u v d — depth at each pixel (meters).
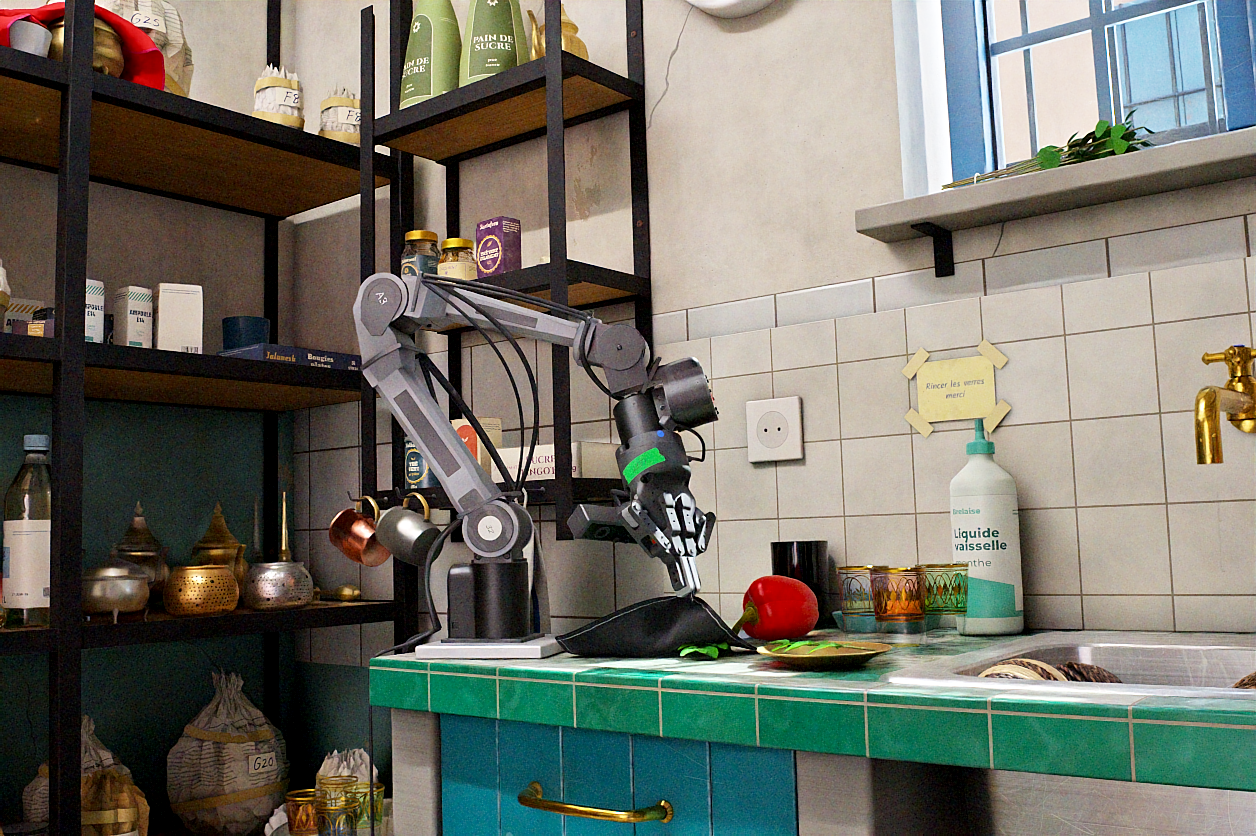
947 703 0.869
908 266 1.508
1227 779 0.747
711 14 1.717
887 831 0.951
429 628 2.023
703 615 1.198
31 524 1.552
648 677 1.045
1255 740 0.739
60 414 1.535
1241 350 1.180
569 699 1.098
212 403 2.090
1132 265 1.333
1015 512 1.322
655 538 1.209
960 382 1.438
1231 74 1.350
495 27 1.823
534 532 1.565
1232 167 1.223
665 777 1.067
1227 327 1.255
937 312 1.466
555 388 1.613
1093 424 1.339
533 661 1.199
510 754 1.188
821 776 0.961
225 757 1.875
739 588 1.623
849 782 0.945
